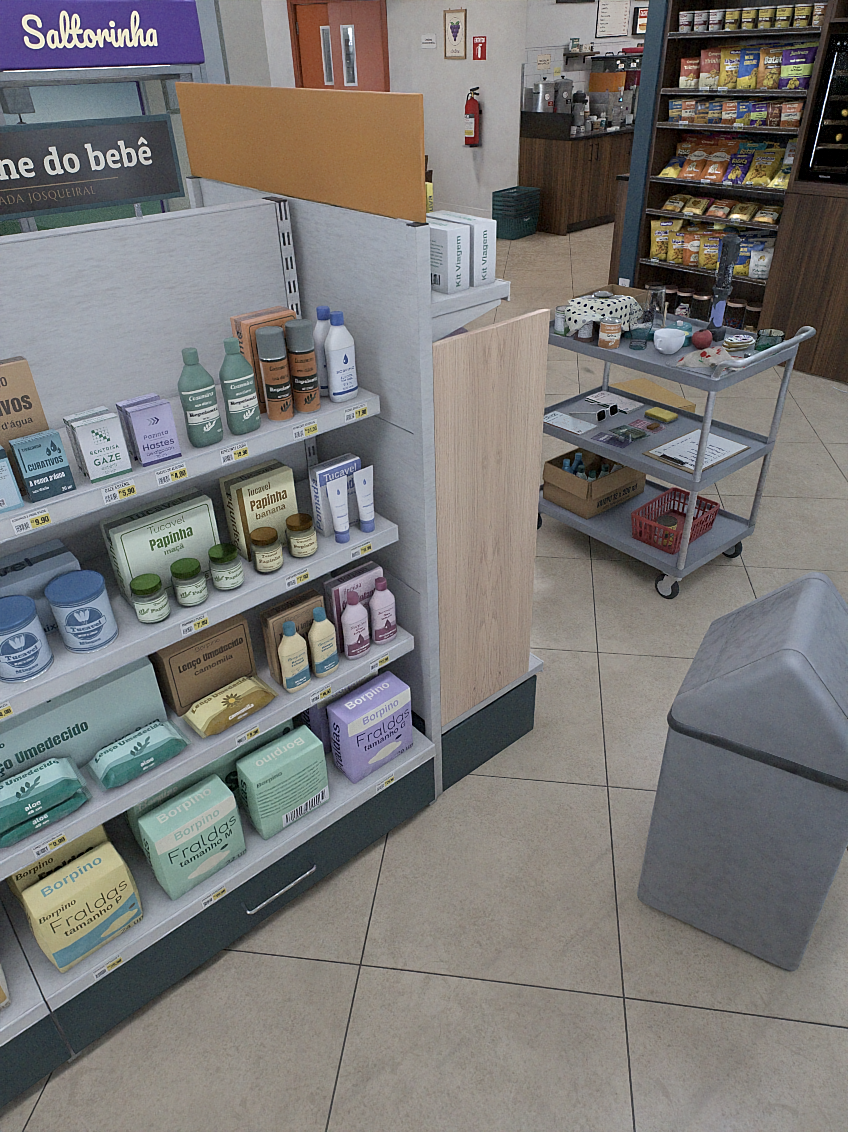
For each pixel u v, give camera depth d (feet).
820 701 4.751
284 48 33.034
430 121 30.441
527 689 7.738
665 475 9.099
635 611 9.747
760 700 4.931
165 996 6.004
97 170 4.810
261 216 5.498
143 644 4.934
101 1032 5.624
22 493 4.401
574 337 9.574
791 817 5.255
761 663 4.889
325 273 5.679
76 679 4.733
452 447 5.642
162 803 5.765
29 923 5.092
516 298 21.386
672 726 5.374
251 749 6.132
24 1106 5.442
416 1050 5.630
